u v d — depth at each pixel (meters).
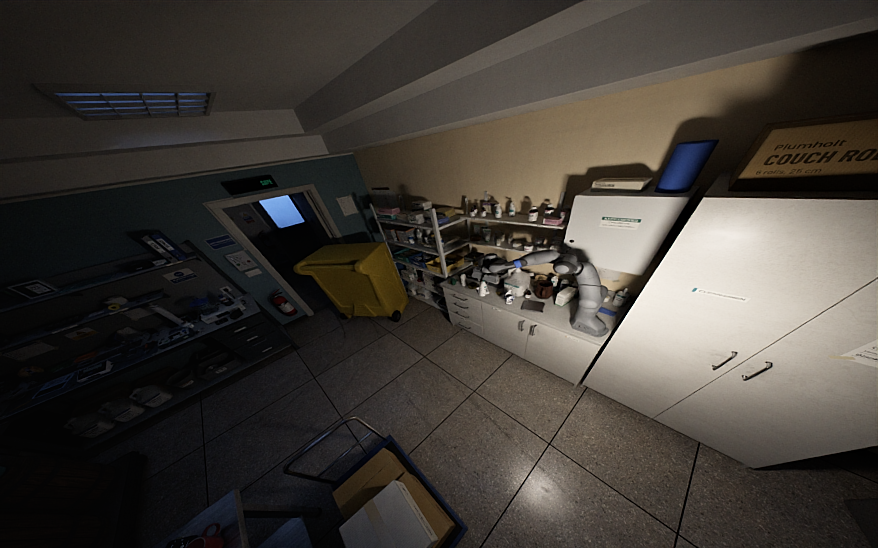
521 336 2.004
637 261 1.312
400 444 1.789
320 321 3.372
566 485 1.449
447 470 1.603
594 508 1.346
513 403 1.941
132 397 2.191
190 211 2.223
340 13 0.790
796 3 0.540
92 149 1.394
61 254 1.861
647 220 1.164
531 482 1.485
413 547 0.958
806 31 0.552
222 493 1.673
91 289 2.017
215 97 1.366
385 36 0.988
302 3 0.713
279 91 1.438
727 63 0.788
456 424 1.859
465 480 1.542
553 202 1.655
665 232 1.146
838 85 0.783
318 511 1.483
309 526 1.452
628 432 1.647
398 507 1.073
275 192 2.575
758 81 0.871
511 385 2.084
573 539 1.256
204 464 1.866
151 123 1.489
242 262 2.632
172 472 1.847
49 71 0.850
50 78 0.896
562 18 0.679
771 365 0.971
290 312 3.142
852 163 0.636
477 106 1.149
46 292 1.798
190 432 2.128
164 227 2.160
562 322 1.637
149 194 2.017
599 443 1.615
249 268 2.748
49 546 1.248
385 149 2.478
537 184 1.650
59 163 1.469
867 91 0.759
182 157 1.783
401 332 2.914
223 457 1.892
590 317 1.476
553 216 1.719
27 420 1.940
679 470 1.436
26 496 1.358
